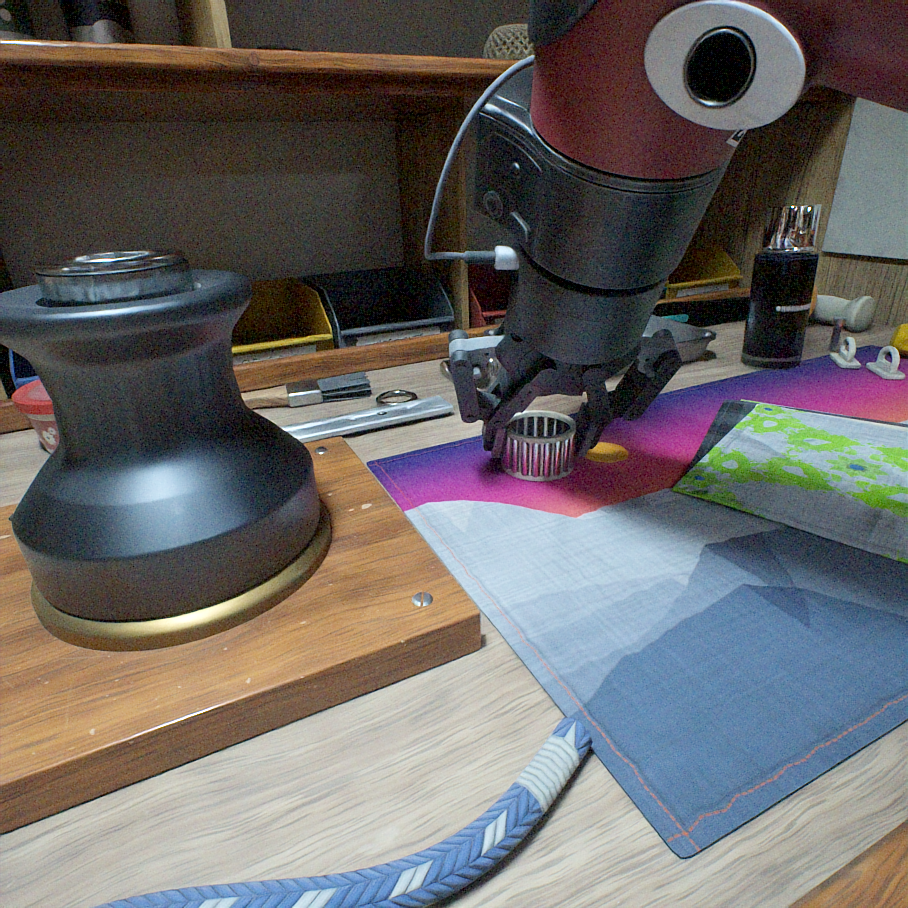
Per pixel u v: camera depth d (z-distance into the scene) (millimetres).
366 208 813
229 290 235
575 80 198
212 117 647
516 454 400
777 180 834
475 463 430
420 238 792
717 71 242
